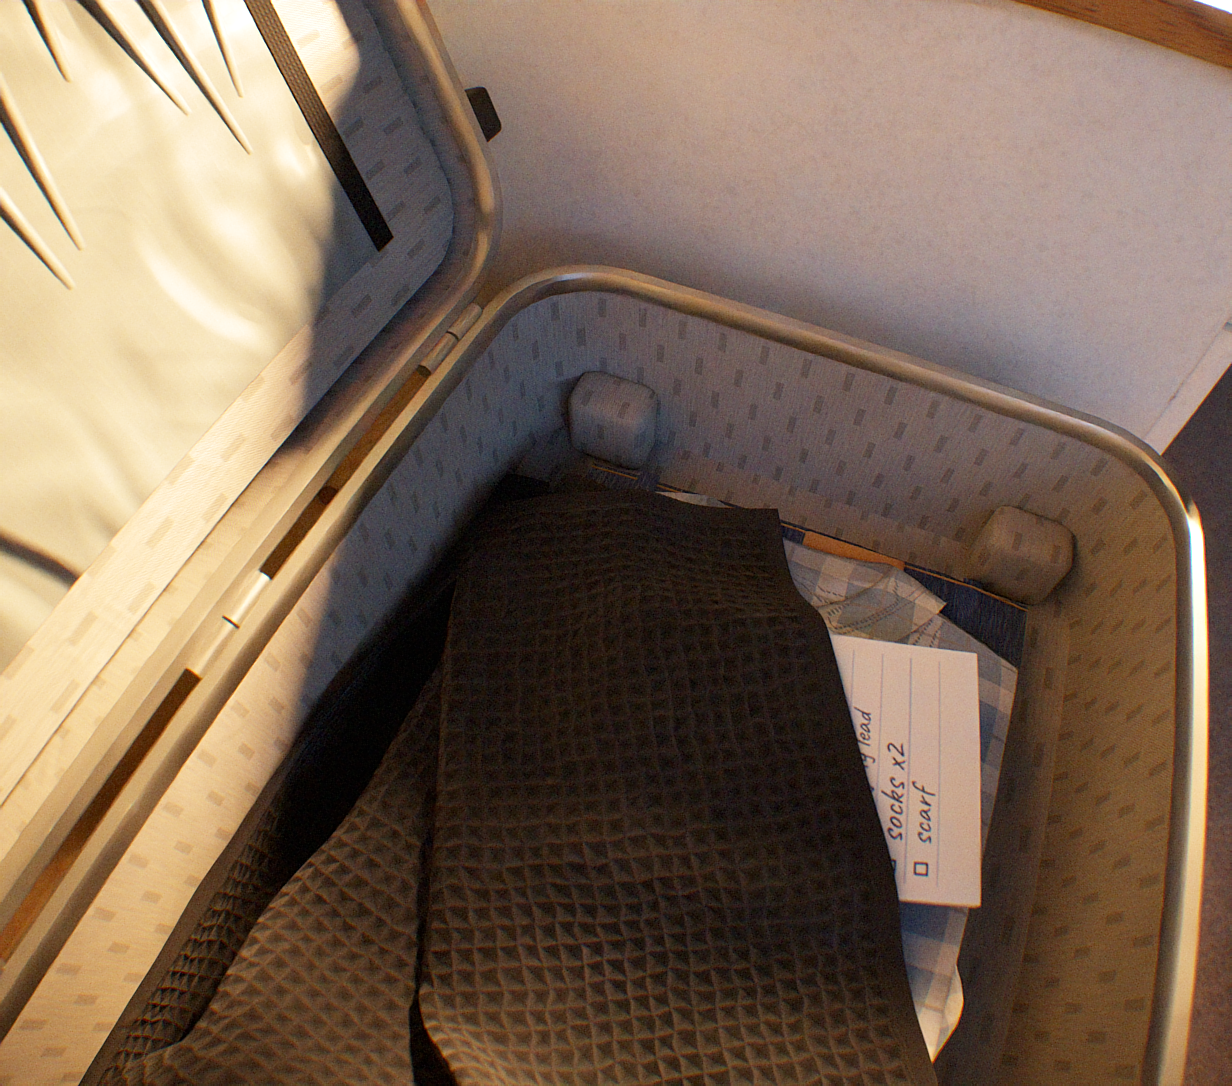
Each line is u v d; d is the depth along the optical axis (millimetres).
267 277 293
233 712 260
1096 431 339
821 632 318
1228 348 358
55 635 221
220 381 277
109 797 343
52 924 186
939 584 384
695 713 294
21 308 208
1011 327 407
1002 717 324
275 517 281
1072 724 348
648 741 285
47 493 219
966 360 435
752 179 409
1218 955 615
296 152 299
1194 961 190
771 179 404
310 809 318
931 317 425
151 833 227
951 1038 266
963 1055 261
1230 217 312
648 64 383
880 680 307
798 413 414
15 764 206
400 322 366
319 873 257
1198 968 609
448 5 399
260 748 282
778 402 414
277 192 293
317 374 320
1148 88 292
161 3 235
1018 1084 240
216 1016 196
